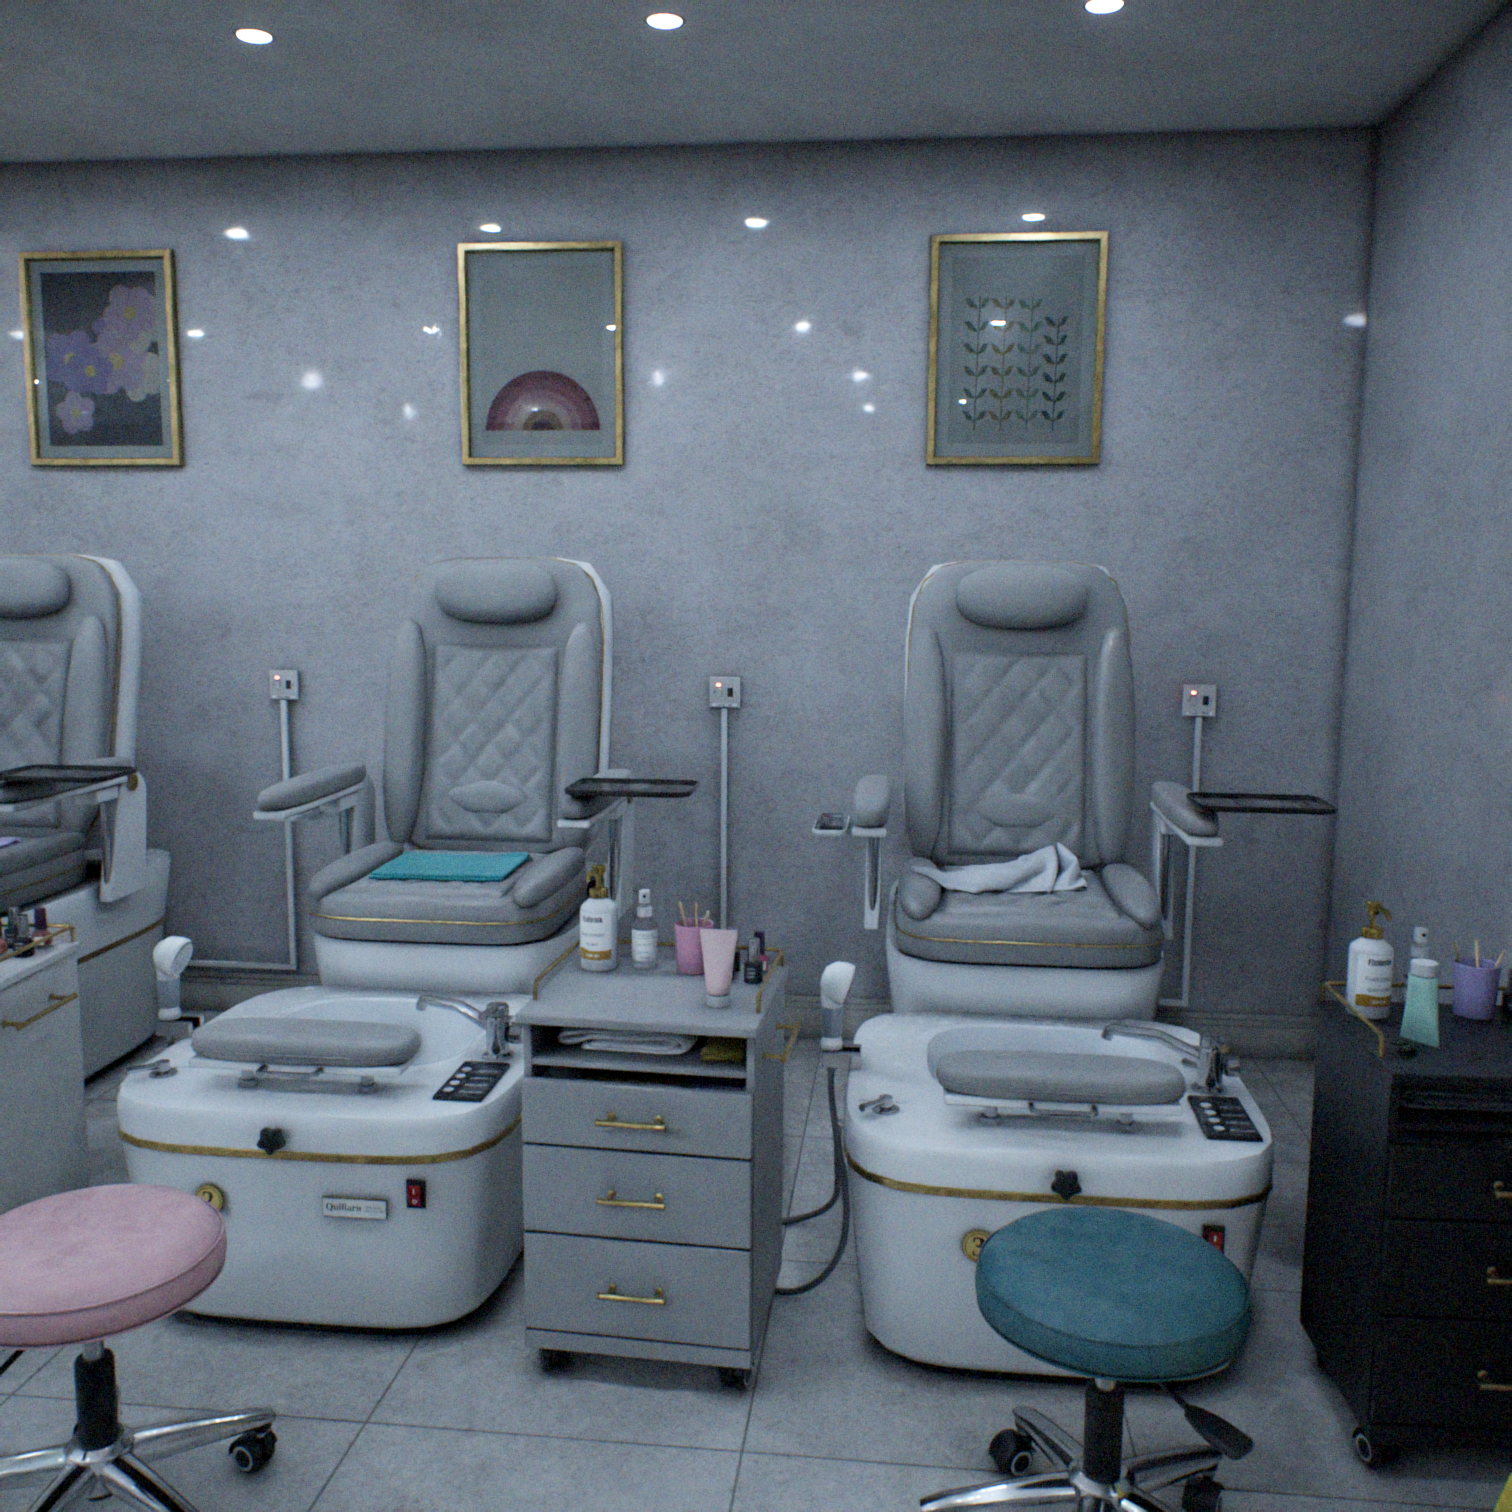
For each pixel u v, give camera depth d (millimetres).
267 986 4177
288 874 4105
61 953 2548
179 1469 2073
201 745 4119
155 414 3996
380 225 3860
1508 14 2767
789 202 3729
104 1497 1901
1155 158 3613
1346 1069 2171
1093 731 3289
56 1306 1712
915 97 3352
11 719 3600
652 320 3811
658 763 3971
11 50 3089
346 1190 2336
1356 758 3608
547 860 3196
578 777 3396
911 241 3707
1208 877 3839
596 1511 1988
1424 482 3168
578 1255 2245
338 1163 2323
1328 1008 2260
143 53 3101
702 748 3951
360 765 3425
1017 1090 2232
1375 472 3508
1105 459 3725
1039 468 3747
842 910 3967
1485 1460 2117
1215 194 3608
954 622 3371
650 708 3953
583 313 3822
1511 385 2715
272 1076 2344
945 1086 2270
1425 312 3185
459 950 2982
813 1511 1991
